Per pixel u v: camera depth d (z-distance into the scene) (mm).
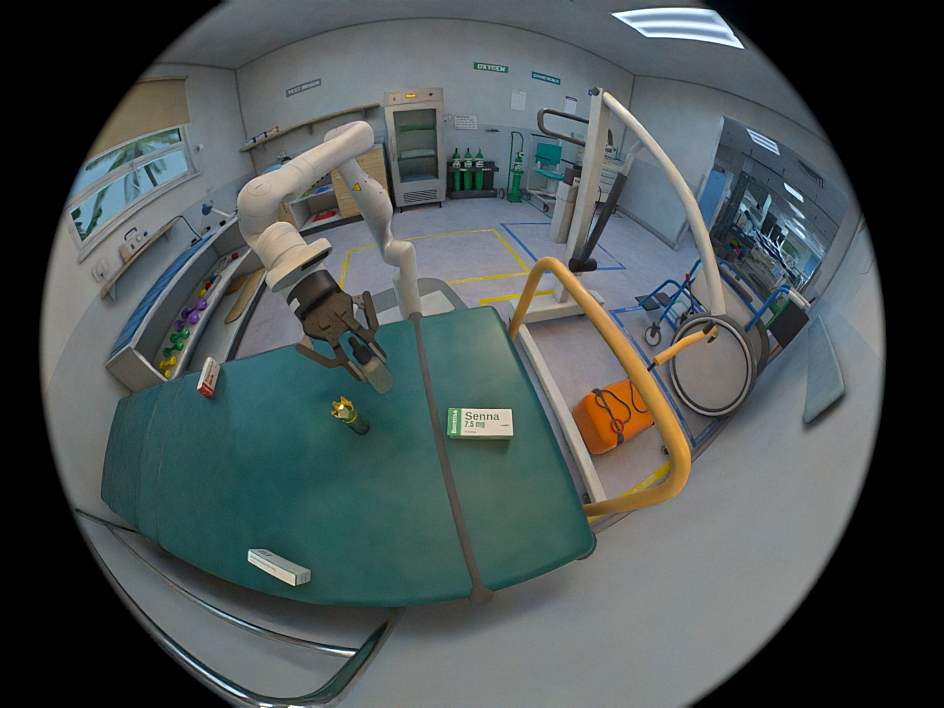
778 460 158
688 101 891
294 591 178
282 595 168
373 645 120
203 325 1212
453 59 1361
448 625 275
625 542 417
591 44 927
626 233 2499
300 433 358
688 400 963
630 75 1313
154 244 566
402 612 236
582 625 168
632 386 880
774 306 601
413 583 224
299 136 1652
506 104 1961
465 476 330
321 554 233
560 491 309
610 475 827
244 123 1122
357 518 280
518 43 1175
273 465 313
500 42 1172
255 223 226
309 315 271
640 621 111
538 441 363
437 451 355
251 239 244
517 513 293
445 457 348
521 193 2847
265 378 426
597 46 924
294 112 1367
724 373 714
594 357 1225
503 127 2240
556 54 1272
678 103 1052
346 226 2388
